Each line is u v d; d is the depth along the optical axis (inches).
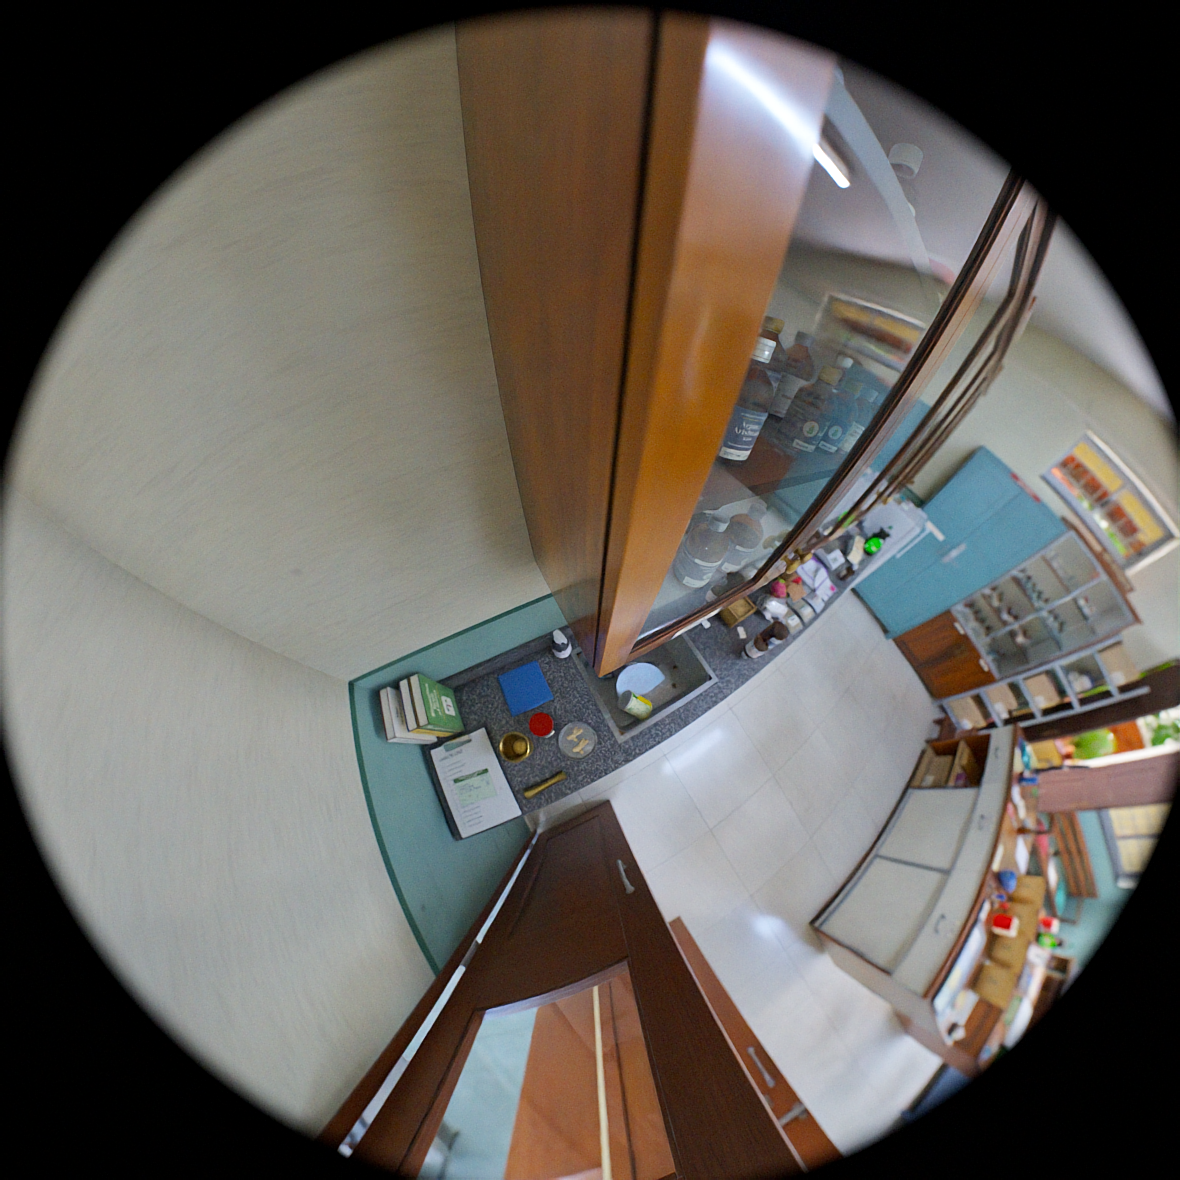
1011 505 24.41
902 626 68.82
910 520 43.87
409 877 13.52
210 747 5.36
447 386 8.38
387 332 5.44
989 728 40.62
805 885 37.61
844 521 20.33
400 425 8.61
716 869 42.99
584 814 48.89
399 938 8.48
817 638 76.64
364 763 17.09
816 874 38.71
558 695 32.00
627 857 23.12
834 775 52.76
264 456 5.67
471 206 2.99
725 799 52.20
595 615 10.05
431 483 11.72
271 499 6.99
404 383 7.33
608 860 24.23
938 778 39.25
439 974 8.19
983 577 37.20
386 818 15.74
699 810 51.11
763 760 56.85
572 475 6.31
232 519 6.08
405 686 23.21
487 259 4.20
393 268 3.76
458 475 12.22
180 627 5.43
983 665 40.81
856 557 46.40
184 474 3.44
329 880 7.66
